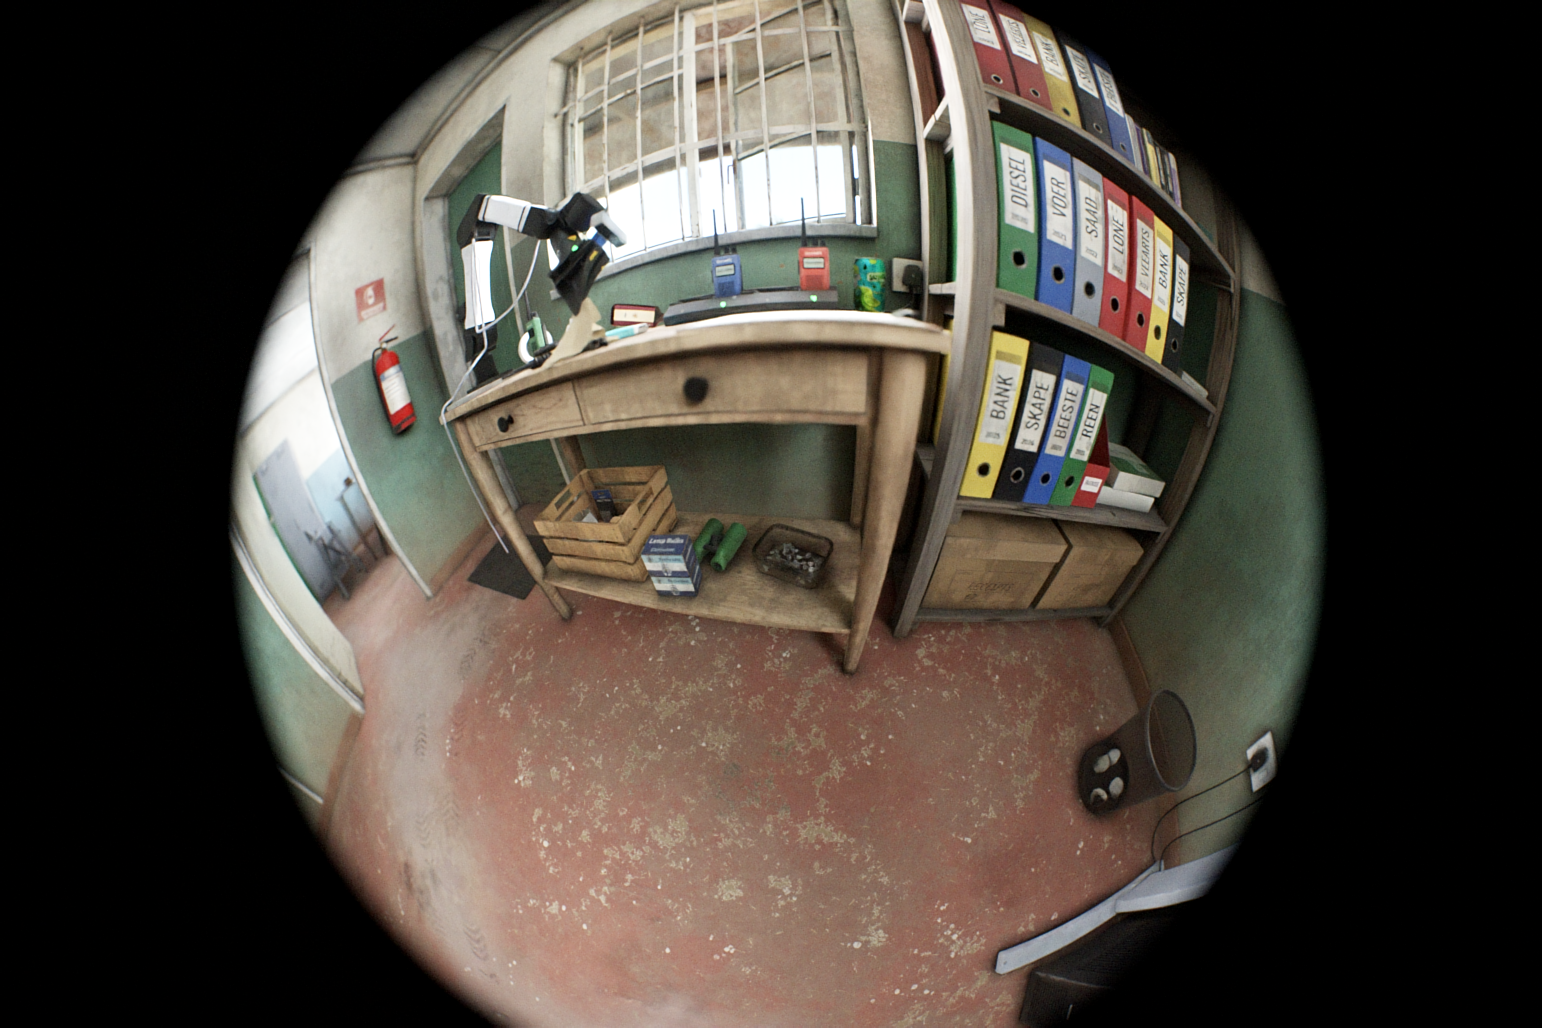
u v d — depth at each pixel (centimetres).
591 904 29.6
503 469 140.8
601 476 94.1
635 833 46.8
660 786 56.8
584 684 76.6
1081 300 28.3
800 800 55.0
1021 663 72.3
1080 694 58.5
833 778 58.4
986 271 31.1
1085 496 51.2
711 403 41.3
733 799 55.5
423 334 70.0
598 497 95.2
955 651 80.0
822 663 82.4
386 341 45.4
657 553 69.1
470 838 29.6
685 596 77.4
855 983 18.1
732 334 31.8
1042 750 51.1
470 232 24.0
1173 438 41.1
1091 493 50.3
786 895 37.6
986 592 73.9
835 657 83.5
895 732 65.2
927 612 80.5
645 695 75.7
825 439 90.1
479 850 28.2
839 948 26.2
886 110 29.4
